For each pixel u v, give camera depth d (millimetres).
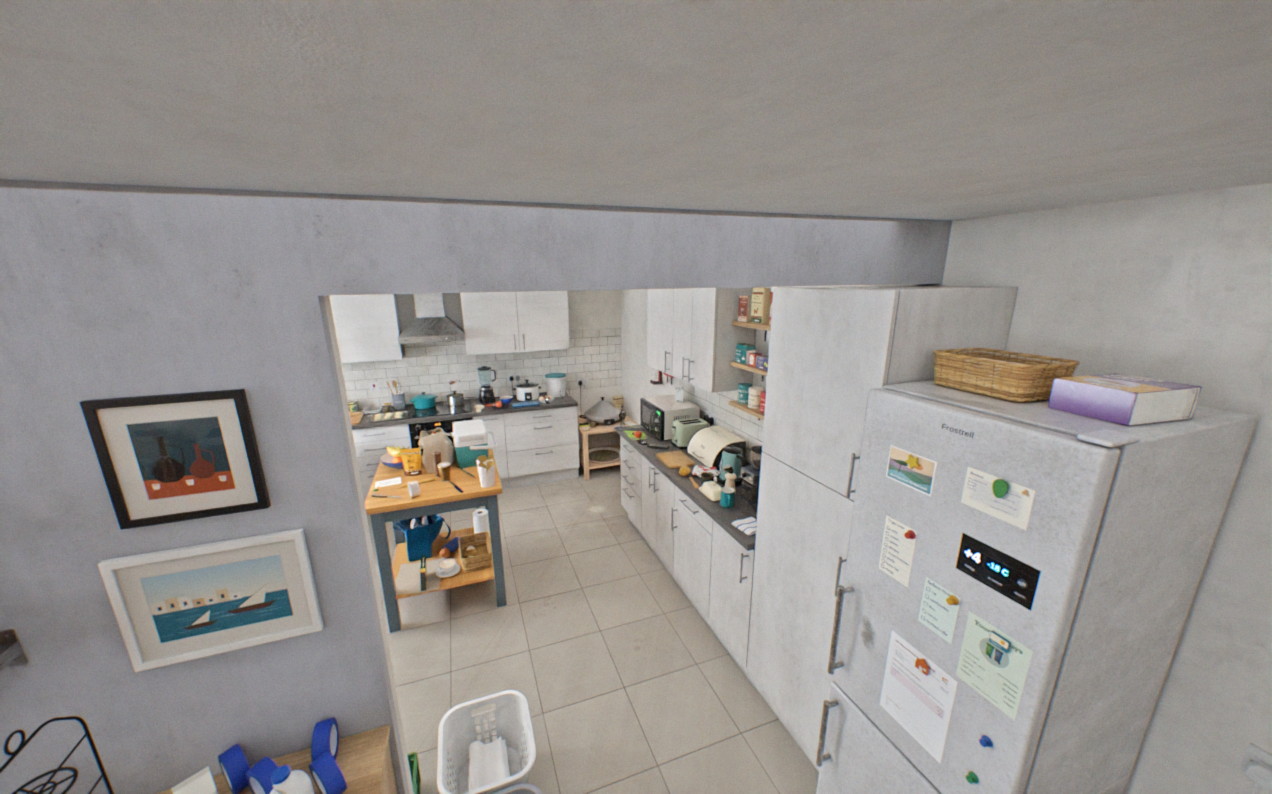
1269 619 1178
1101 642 1132
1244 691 1228
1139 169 954
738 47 429
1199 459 1079
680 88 520
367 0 351
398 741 1563
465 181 998
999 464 1127
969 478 1197
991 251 1697
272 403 1180
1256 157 865
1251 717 1221
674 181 1022
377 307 4345
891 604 1465
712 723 2345
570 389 5524
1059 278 1515
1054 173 983
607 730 2315
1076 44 430
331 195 1120
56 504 1080
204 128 637
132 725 1246
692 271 1490
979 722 1235
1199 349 1244
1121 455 963
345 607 1366
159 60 442
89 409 1039
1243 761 1236
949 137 717
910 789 1465
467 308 4617
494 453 4805
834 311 1675
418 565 3250
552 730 2318
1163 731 1385
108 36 398
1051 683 1092
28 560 1087
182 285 1064
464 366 5046
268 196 1079
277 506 1240
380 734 1465
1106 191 1207
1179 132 705
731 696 2495
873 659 1555
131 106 555
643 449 3574
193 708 1288
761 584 2279
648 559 3719
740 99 555
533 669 2684
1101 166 923
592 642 2876
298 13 367
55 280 990
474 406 4847
